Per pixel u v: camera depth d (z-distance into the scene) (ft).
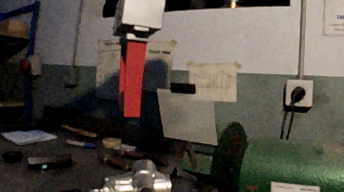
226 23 2.914
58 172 1.651
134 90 1.001
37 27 3.729
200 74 2.929
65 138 2.640
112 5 3.948
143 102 3.066
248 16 2.871
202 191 1.181
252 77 2.818
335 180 1.079
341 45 2.672
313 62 2.712
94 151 2.418
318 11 2.736
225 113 2.850
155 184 1.594
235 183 1.166
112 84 3.186
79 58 3.372
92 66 3.296
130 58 0.974
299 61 2.688
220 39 2.915
